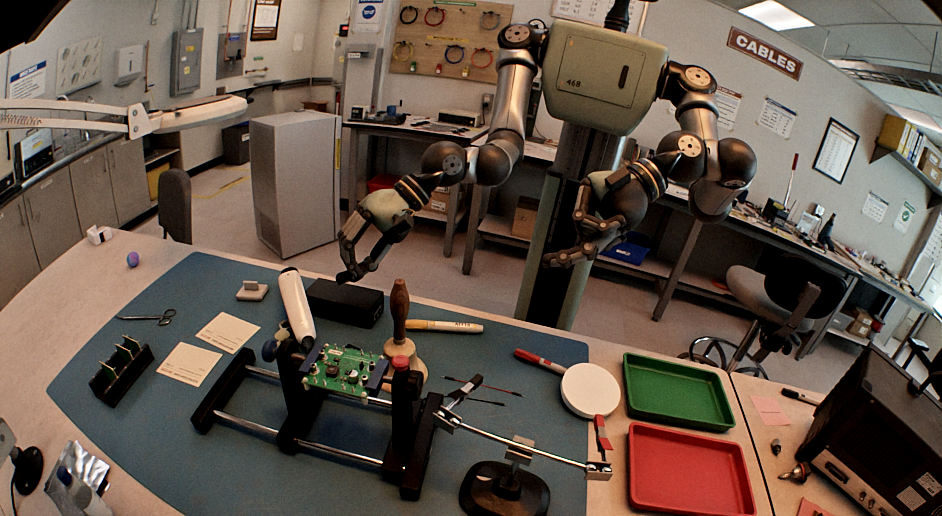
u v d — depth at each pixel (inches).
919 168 70.84
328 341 22.28
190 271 24.22
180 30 72.29
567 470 18.88
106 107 9.58
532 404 22.00
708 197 23.88
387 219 21.15
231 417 15.33
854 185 87.88
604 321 90.16
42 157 32.98
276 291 24.84
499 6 75.70
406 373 15.12
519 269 101.36
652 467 19.88
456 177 22.54
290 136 67.72
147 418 13.90
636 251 97.54
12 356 10.03
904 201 85.18
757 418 24.86
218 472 13.64
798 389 28.87
